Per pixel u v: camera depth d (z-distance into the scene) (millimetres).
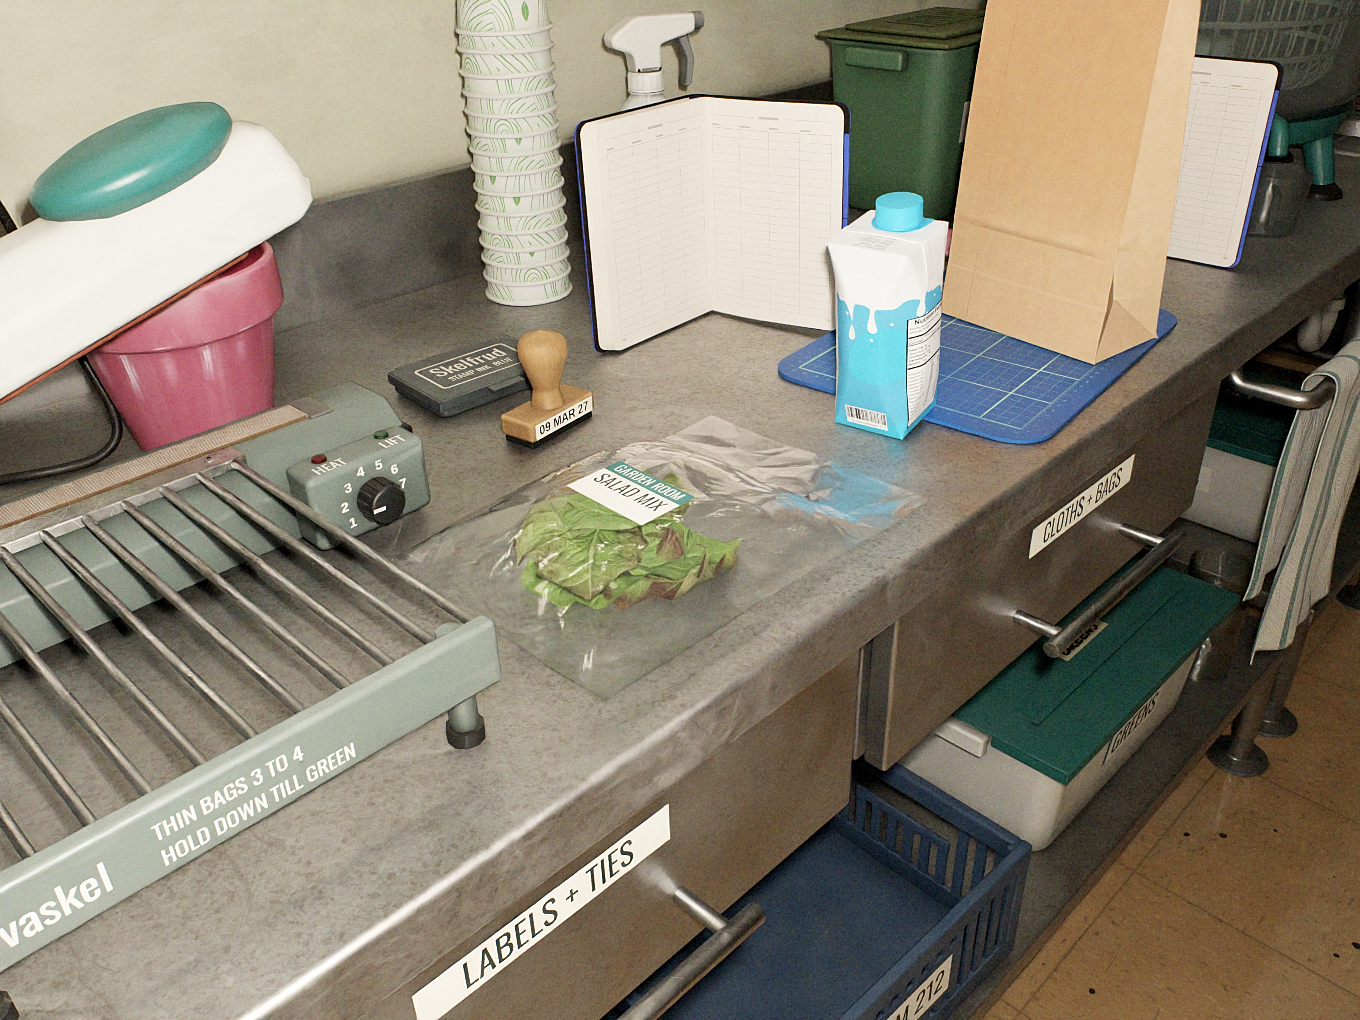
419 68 1001
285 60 914
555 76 1107
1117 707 1258
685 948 1197
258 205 589
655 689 550
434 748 519
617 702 543
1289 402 1000
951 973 1083
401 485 672
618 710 538
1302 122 1156
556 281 1019
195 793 415
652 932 594
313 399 700
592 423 805
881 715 716
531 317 990
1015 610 800
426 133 1028
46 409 851
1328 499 1150
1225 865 1586
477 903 469
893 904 1239
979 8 1575
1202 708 1512
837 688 648
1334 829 1638
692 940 1206
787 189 892
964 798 1332
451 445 782
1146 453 882
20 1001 409
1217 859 1596
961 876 1197
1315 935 1483
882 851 1280
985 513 691
